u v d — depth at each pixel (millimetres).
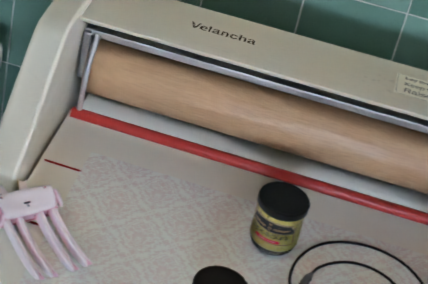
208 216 1483
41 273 1329
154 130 1624
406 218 1485
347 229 1504
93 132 1596
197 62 1559
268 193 1421
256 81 1547
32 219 1421
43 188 1430
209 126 1572
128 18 1558
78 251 1371
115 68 1572
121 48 1585
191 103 1556
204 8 1610
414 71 1553
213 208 1498
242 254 1433
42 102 1473
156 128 1626
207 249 1431
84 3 1557
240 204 1512
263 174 1515
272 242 1417
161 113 1589
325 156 1537
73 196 1477
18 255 1367
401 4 1658
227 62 1517
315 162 1609
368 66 1546
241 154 1605
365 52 1715
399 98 1492
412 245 1497
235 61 1508
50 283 1343
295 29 1729
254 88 1553
